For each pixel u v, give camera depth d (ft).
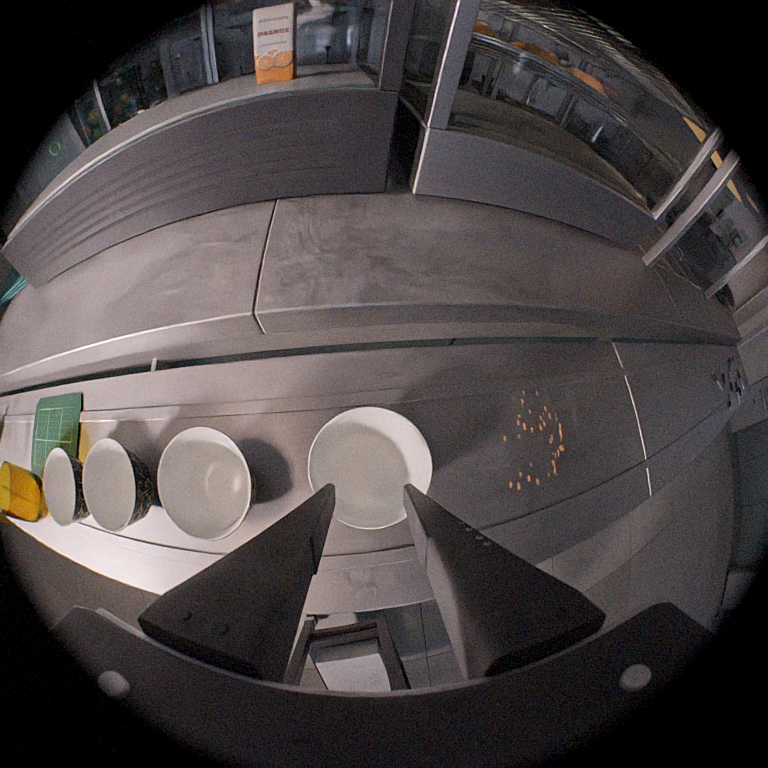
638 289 1.095
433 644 2.567
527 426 0.899
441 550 0.246
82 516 0.464
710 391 1.208
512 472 0.834
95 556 0.492
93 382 0.747
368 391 0.874
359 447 0.782
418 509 0.372
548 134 0.996
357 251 0.865
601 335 1.247
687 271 1.593
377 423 0.728
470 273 0.887
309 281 0.799
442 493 0.790
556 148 0.782
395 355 0.940
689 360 1.244
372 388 0.888
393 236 0.913
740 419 3.943
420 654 2.488
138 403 0.760
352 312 0.816
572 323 1.021
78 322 0.649
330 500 0.428
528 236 1.042
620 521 3.394
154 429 0.740
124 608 1.911
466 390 0.912
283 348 1.021
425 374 0.927
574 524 0.778
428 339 1.140
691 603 2.335
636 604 2.673
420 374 0.925
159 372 0.814
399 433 0.722
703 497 3.664
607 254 1.153
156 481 0.678
